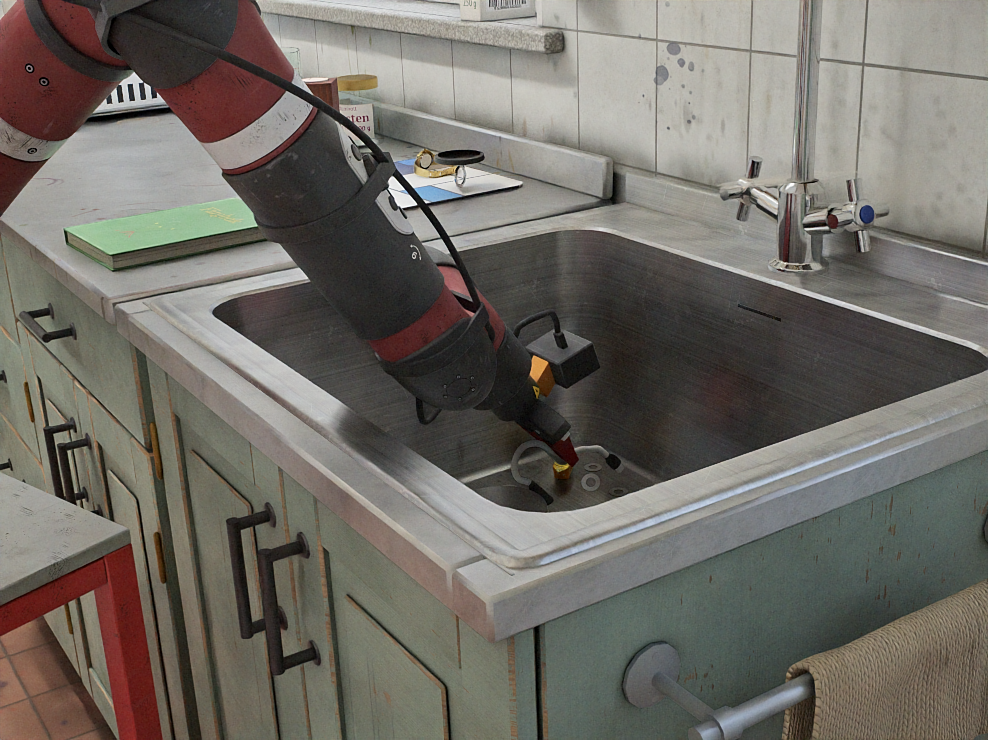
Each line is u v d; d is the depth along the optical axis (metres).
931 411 0.893
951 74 1.109
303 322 1.271
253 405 0.963
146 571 1.453
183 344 1.100
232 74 0.877
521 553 0.726
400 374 1.059
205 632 1.292
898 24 1.144
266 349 1.256
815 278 1.199
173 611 1.385
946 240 1.153
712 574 0.797
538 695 0.752
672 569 0.761
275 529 1.024
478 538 0.745
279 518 1.009
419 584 0.811
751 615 0.829
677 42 1.398
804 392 1.189
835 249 1.240
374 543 0.805
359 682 0.948
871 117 1.194
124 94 2.217
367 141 0.929
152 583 1.425
